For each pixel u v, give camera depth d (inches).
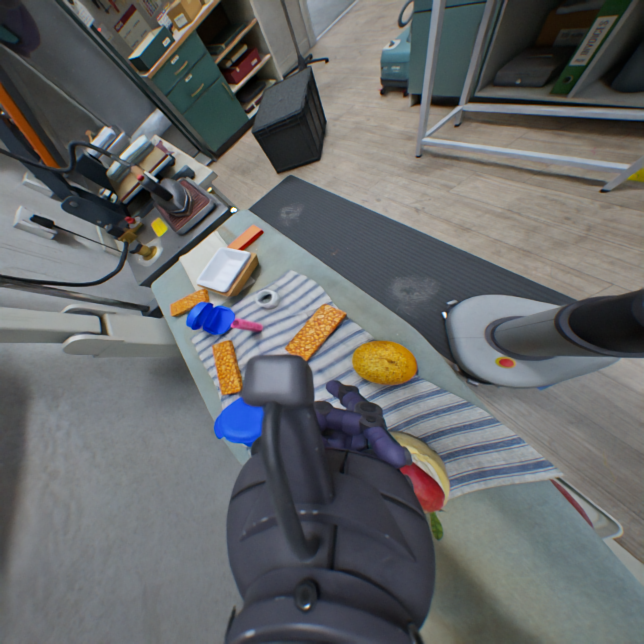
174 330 19.79
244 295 17.37
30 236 26.46
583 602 6.82
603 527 13.40
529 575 7.40
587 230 35.38
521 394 32.58
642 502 25.44
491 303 29.59
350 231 54.79
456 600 7.91
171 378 23.28
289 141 62.87
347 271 51.53
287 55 92.84
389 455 2.89
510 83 43.86
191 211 24.75
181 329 19.38
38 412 13.73
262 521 2.00
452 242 43.70
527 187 41.10
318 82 83.00
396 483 2.44
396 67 57.00
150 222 30.43
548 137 42.32
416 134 55.88
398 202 51.81
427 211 48.01
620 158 36.53
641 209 33.44
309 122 60.07
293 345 13.34
